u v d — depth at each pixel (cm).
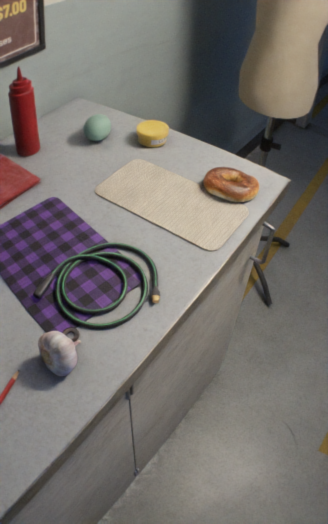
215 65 160.7
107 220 73.0
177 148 89.1
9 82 82.4
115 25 100.5
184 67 142.1
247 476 127.0
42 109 96.5
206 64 154.1
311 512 116.9
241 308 174.2
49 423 48.5
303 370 155.7
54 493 59.0
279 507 118.9
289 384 151.6
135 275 65.1
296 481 125.4
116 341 57.4
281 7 93.8
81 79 102.4
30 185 77.0
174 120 156.2
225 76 173.5
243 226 74.0
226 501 120.7
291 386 151.0
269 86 111.9
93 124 84.8
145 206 75.4
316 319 172.2
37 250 67.2
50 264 65.4
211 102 175.0
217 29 146.2
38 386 51.8
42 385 52.0
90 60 101.0
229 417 142.1
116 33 102.9
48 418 48.9
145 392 75.3
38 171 81.6
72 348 51.3
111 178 80.4
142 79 125.3
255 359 158.4
